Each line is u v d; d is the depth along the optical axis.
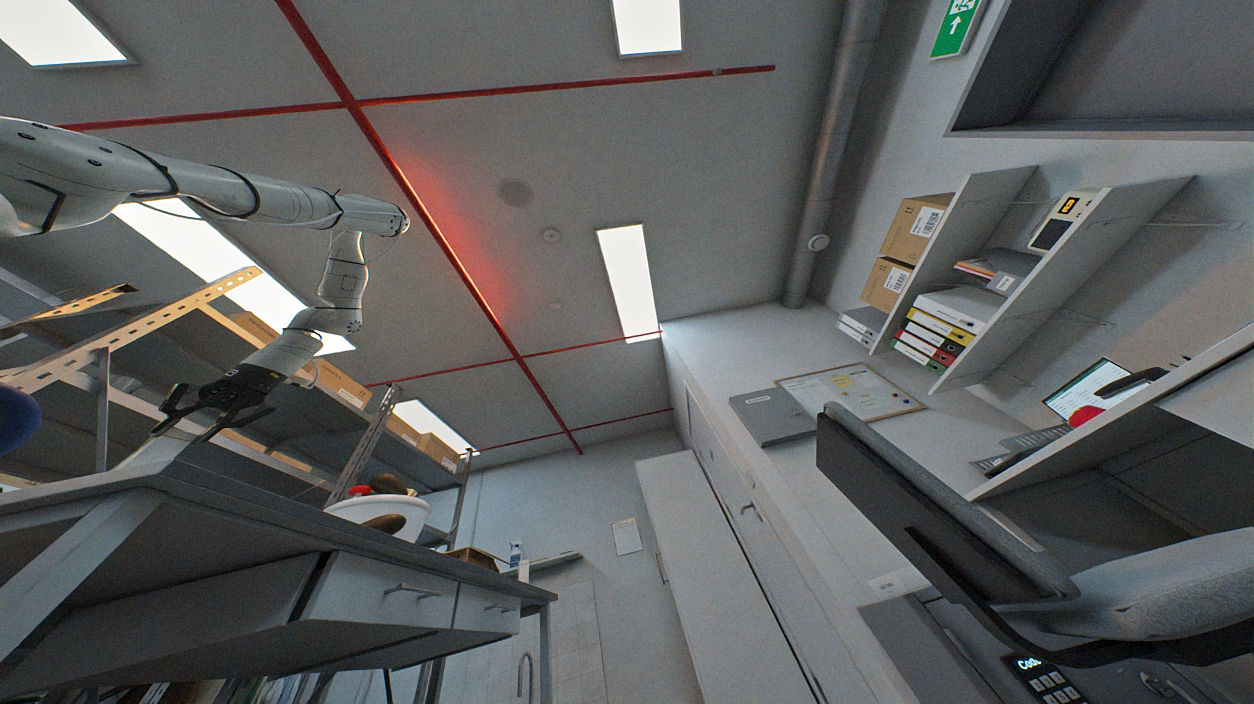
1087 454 1.070
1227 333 1.007
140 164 0.366
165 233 1.570
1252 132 0.877
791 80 1.728
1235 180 0.920
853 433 0.681
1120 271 1.169
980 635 0.748
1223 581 0.386
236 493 0.491
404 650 0.949
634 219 2.069
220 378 0.597
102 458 0.717
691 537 2.450
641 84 1.599
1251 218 0.915
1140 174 1.065
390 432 1.597
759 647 1.917
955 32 1.358
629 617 2.492
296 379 0.694
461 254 1.982
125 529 0.400
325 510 0.849
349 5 1.236
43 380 0.681
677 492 2.753
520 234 1.977
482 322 2.355
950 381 1.633
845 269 2.386
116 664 0.517
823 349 2.232
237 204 0.455
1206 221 0.979
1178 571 0.430
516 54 1.429
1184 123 1.098
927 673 0.821
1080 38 1.315
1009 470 1.057
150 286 1.737
